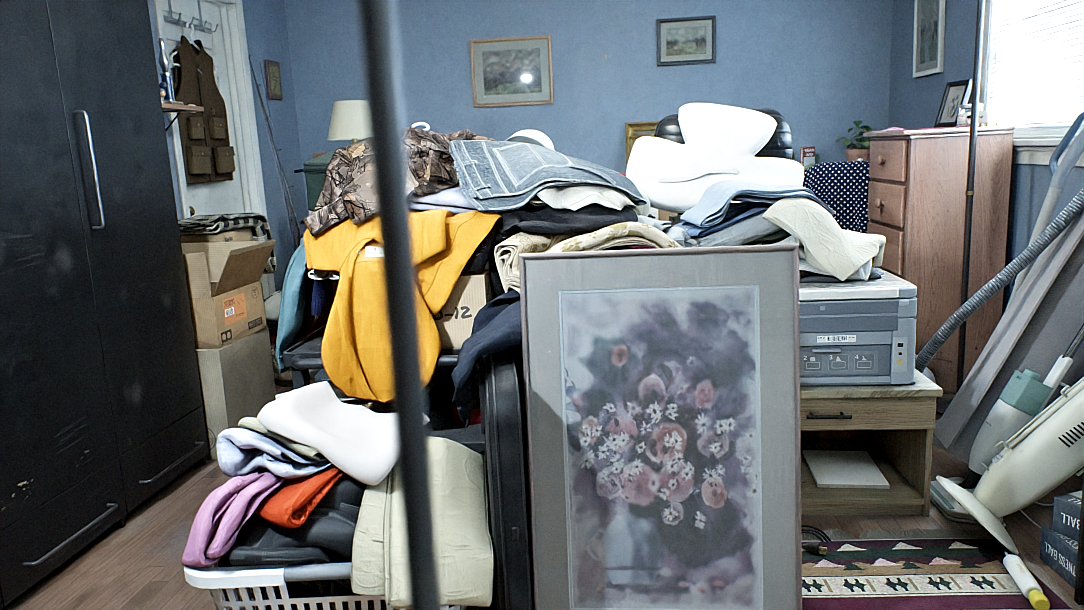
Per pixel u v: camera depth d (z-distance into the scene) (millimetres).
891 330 2291
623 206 2189
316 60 5100
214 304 3026
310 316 2365
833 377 2332
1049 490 2107
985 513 2118
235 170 4506
